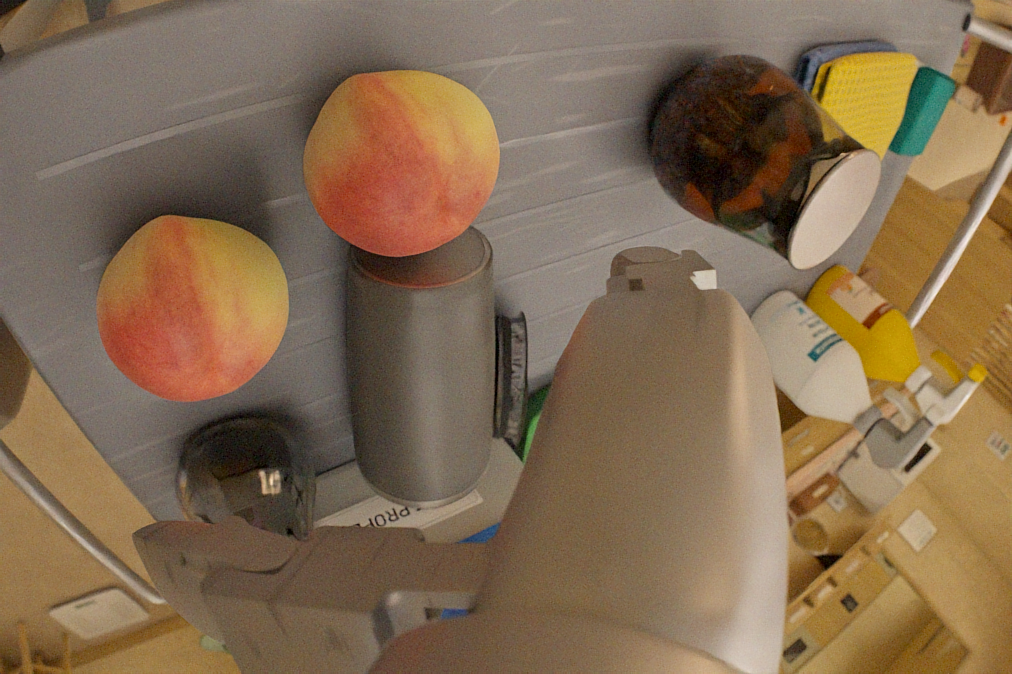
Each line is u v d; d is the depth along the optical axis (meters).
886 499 2.345
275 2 0.202
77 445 1.269
